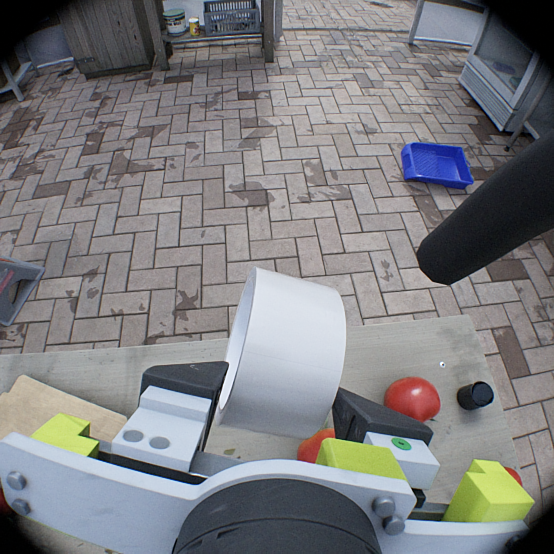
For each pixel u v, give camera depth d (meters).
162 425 0.093
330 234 1.466
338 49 2.425
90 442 0.091
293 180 1.639
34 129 1.922
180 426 0.095
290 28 2.648
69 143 1.822
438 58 2.424
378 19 2.839
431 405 0.278
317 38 2.531
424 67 2.320
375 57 2.368
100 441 0.097
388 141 1.813
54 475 0.072
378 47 2.473
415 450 0.102
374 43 2.512
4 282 1.207
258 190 1.608
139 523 0.074
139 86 2.136
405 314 1.273
